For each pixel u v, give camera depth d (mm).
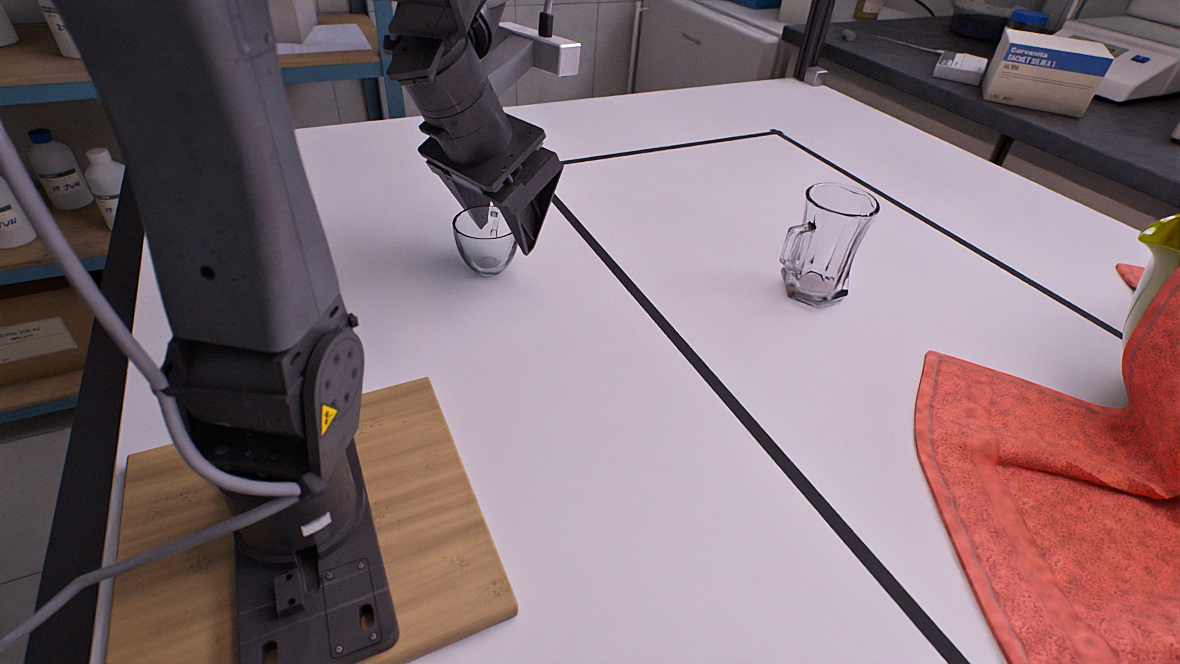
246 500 315
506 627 350
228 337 275
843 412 499
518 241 588
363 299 577
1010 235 751
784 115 1035
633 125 959
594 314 580
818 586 381
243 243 251
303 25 1305
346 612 329
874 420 494
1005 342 584
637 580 377
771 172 853
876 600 376
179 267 261
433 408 459
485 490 421
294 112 1603
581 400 492
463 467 420
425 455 425
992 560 397
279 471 314
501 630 349
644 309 591
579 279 624
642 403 494
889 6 1827
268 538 333
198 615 333
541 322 566
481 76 482
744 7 1602
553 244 673
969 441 465
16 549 1231
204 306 268
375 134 874
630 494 425
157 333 524
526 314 574
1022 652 352
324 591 337
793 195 801
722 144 921
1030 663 347
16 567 1203
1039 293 654
